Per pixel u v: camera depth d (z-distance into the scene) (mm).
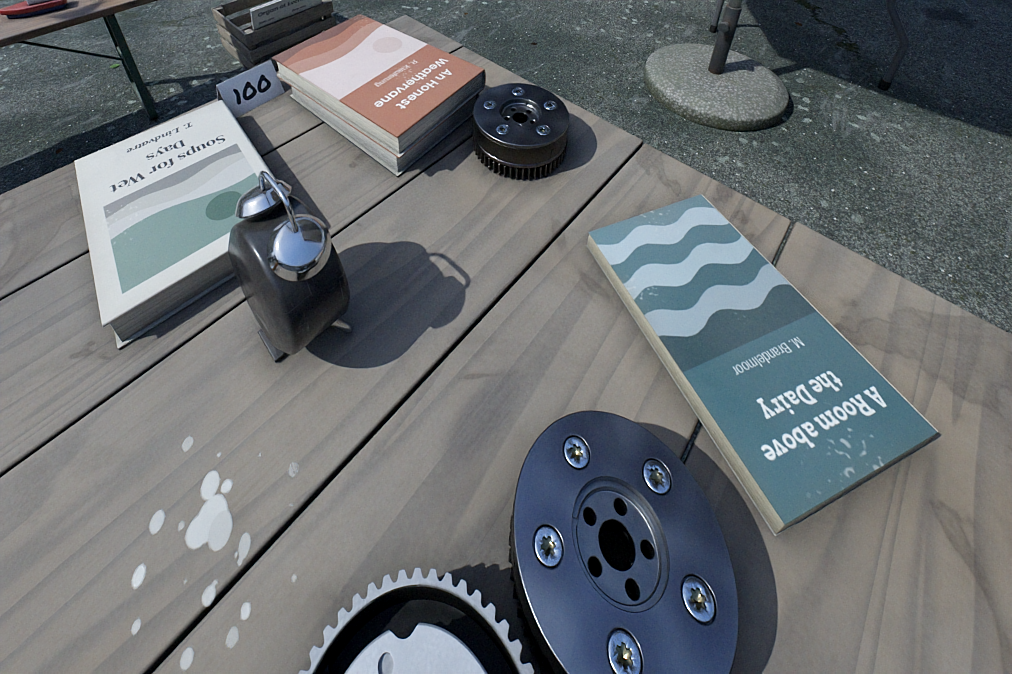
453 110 542
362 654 207
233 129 531
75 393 337
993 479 282
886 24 2159
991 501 274
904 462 291
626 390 329
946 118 1600
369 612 227
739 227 441
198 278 391
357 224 456
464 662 204
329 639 213
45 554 266
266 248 312
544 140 480
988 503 273
